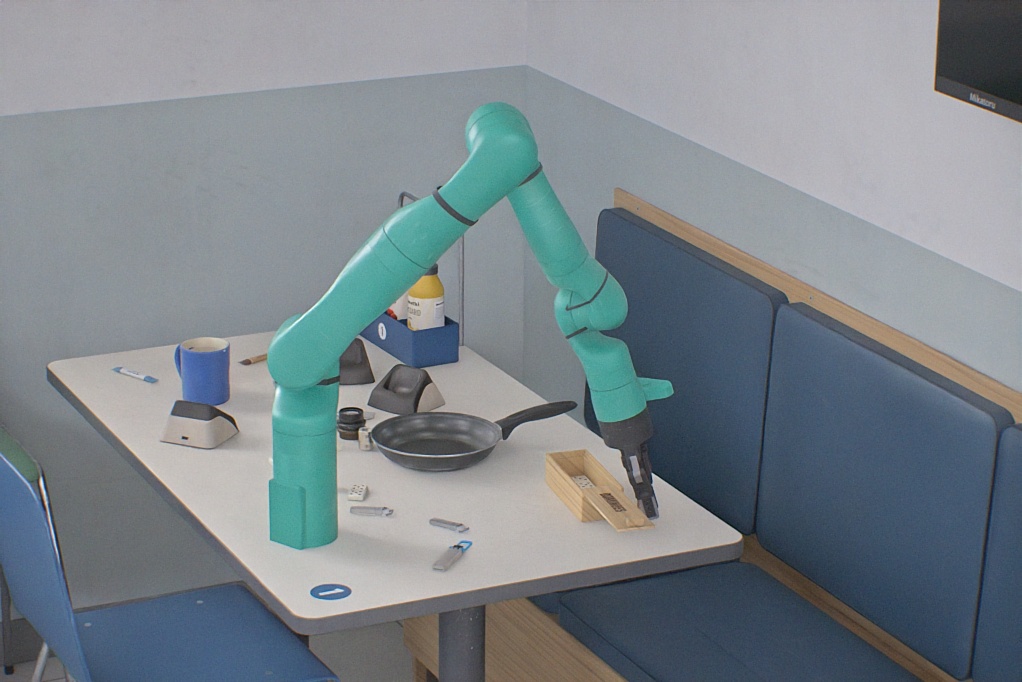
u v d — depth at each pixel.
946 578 4.262
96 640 4.456
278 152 5.353
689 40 4.915
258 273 5.408
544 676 4.744
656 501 4.176
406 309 4.872
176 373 4.783
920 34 4.262
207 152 5.291
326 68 5.346
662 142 5.054
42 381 5.281
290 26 5.289
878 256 4.450
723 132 4.848
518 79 5.528
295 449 4.006
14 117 5.109
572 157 5.392
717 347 4.844
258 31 5.265
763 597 4.607
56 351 5.276
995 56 3.951
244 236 5.373
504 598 3.937
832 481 4.537
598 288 4.000
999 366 4.186
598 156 5.292
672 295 4.976
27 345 5.247
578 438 4.492
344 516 4.169
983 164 4.156
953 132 4.216
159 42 5.187
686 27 4.919
